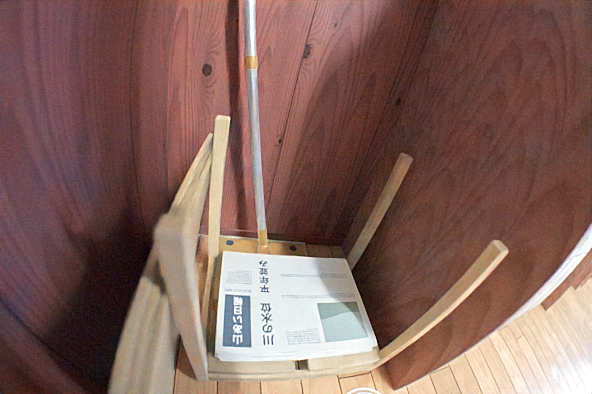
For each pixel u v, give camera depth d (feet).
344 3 1.088
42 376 0.289
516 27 0.578
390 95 1.463
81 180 0.588
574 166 0.434
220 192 1.240
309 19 1.137
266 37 1.177
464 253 0.939
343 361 1.125
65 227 0.516
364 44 1.248
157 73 1.038
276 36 1.180
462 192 0.998
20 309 0.285
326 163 1.727
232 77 1.292
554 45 0.417
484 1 0.709
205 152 1.148
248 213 1.908
